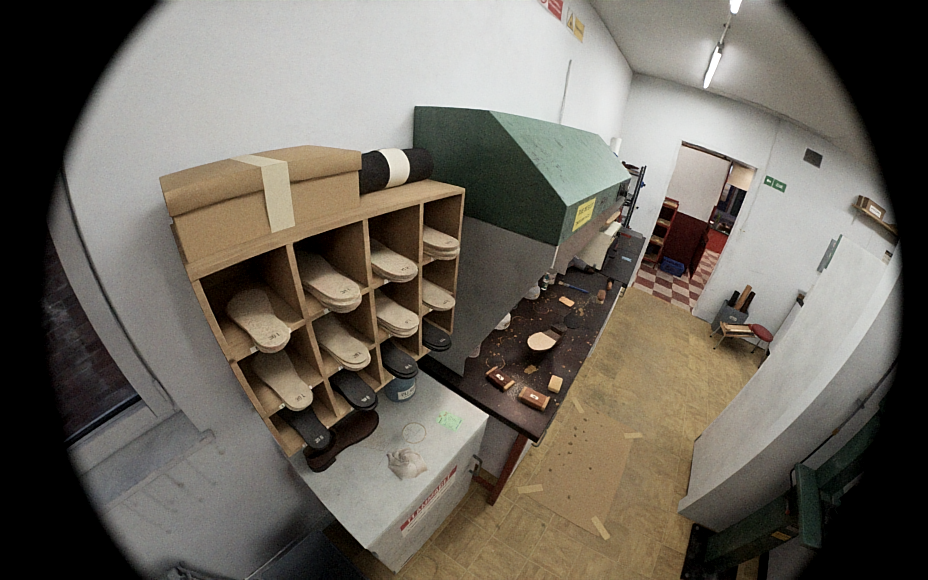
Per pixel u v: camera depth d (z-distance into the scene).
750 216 2.598
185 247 0.288
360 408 0.648
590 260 2.166
